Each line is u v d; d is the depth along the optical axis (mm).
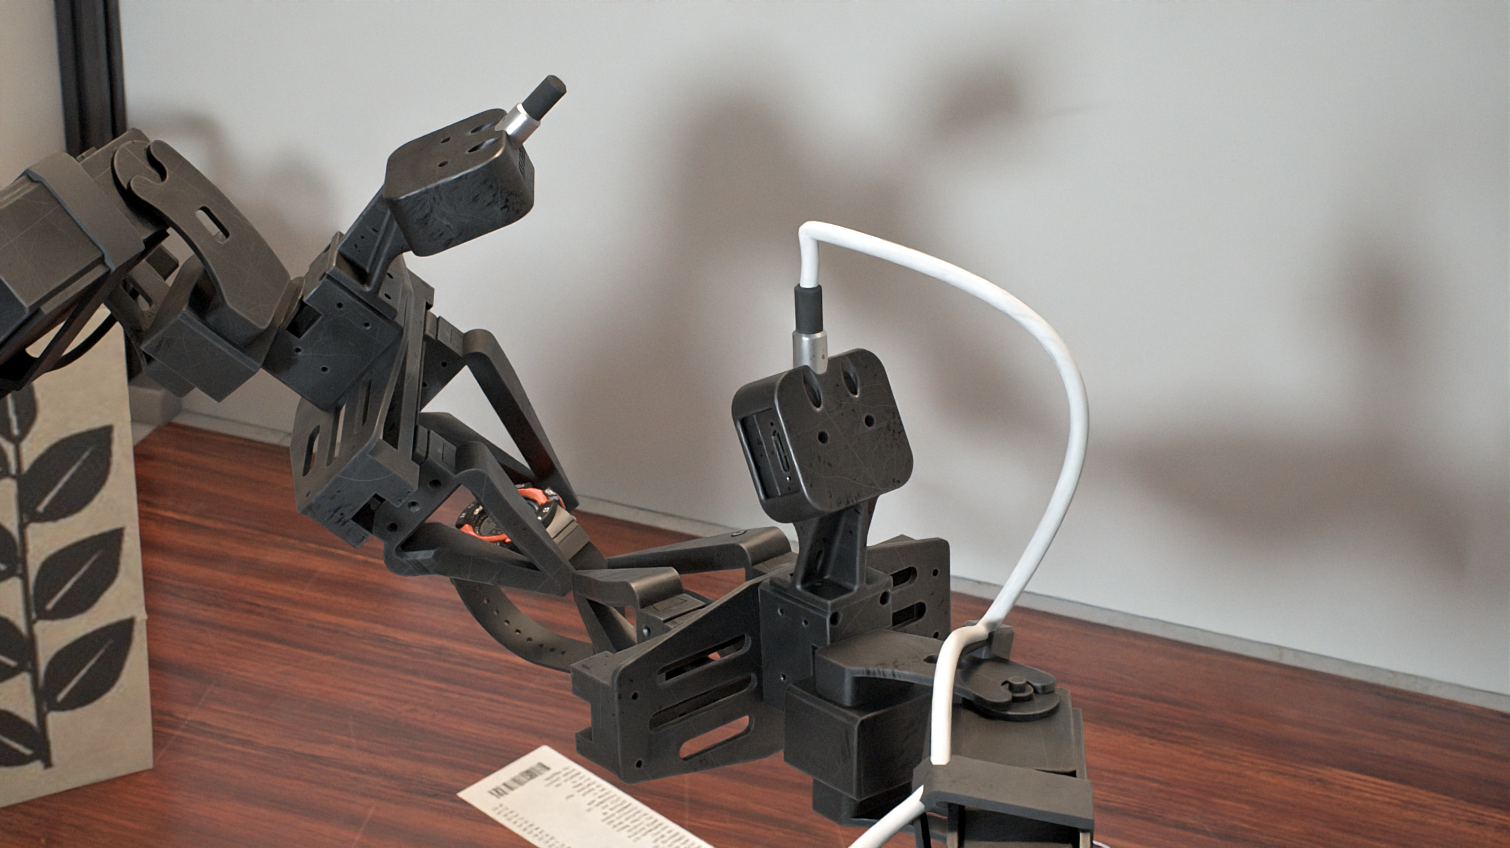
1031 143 1435
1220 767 1408
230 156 1613
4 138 1546
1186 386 1471
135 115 1623
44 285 767
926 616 867
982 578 1575
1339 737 1442
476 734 1393
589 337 1588
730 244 1526
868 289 1510
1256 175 1401
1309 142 1383
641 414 1601
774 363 1553
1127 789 1383
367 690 1426
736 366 1563
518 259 1579
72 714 1307
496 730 1398
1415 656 1503
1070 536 1541
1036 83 1418
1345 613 1505
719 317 1551
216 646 1457
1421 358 1418
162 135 1623
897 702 765
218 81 1591
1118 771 1398
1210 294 1441
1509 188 1359
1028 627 1528
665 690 792
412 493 840
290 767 1356
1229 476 1489
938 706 705
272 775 1348
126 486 1264
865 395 781
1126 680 1482
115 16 1587
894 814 678
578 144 1529
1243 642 1531
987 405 1519
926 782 687
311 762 1361
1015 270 1473
